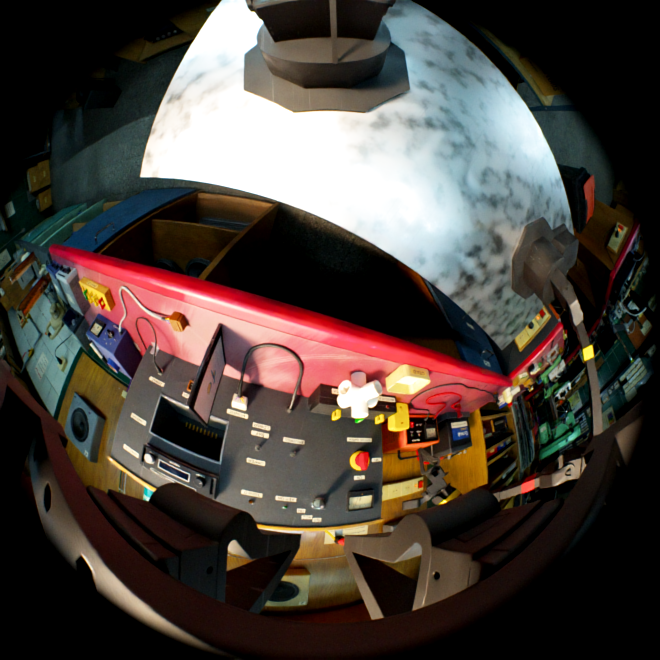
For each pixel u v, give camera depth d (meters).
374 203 0.213
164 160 0.139
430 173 0.163
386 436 0.607
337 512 0.297
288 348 0.350
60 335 0.327
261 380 0.450
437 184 0.172
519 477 0.404
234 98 0.089
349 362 0.370
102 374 0.475
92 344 0.279
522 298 0.266
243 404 0.395
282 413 0.442
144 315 0.316
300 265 1.171
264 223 0.748
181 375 0.398
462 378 0.419
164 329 0.344
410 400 0.500
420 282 0.829
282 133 0.146
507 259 0.217
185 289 0.269
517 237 0.177
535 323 0.459
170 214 0.604
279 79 0.071
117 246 0.348
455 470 0.666
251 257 0.762
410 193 0.193
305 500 0.306
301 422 0.442
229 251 0.463
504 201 0.144
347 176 0.190
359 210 0.223
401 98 0.083
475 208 0.178
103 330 0.313
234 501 0.254
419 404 0.534
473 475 0.525
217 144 0.145
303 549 0.364
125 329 0.363
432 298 0.725
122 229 0.349
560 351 0.379
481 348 0.608
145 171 0.139
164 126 0.087
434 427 0.561
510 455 0.629
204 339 0.353
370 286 1.245
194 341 0.362
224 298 0.284
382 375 0.401
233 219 0.878
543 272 0.145
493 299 0.290
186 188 0.755
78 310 0.253
